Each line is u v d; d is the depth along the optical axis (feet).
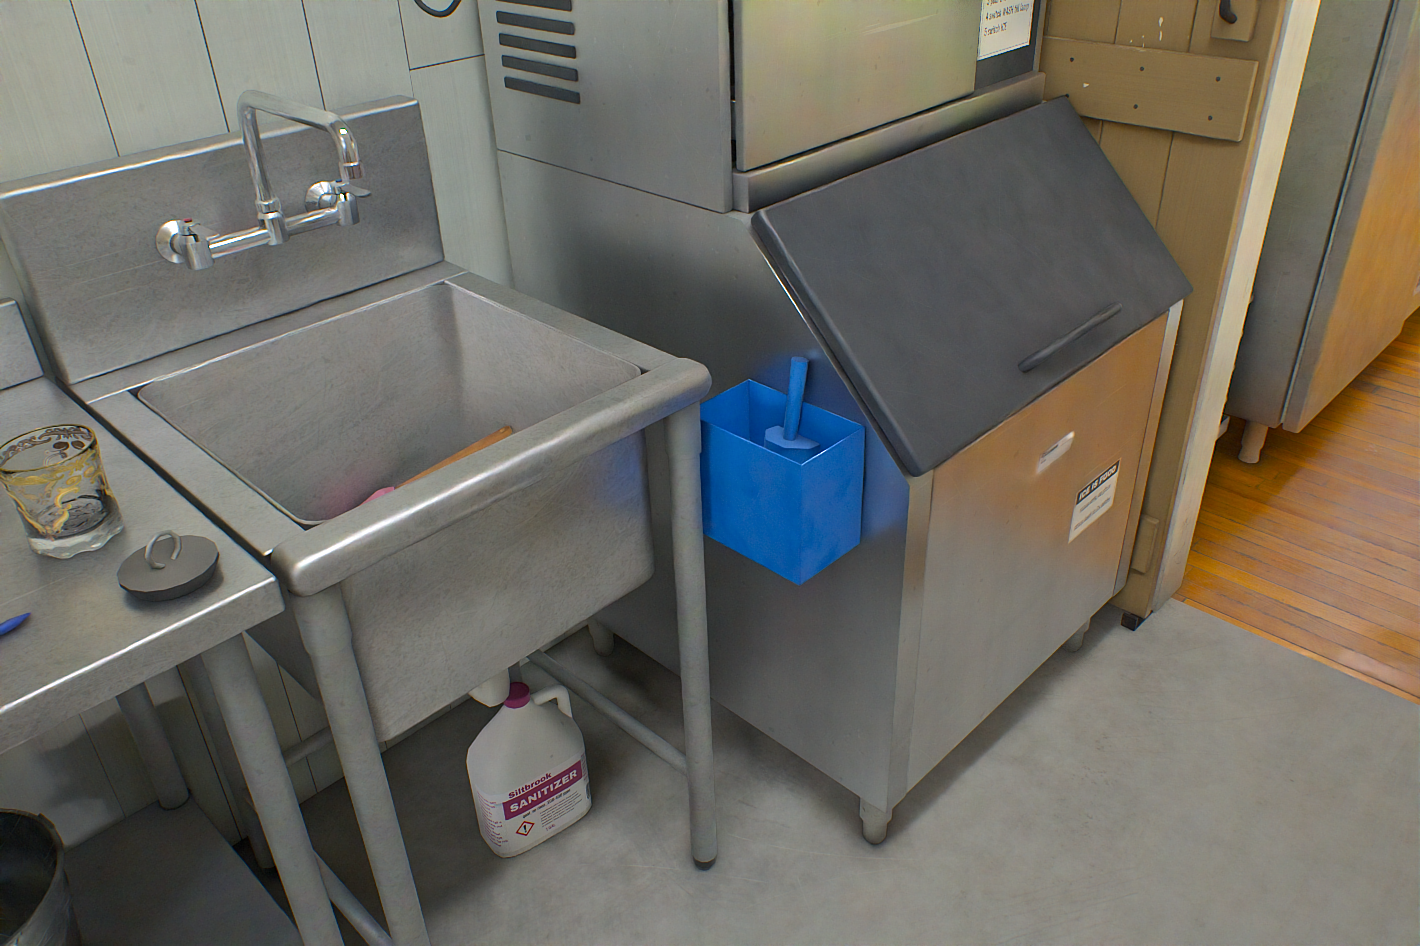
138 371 4.503
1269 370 8.498
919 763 5.552
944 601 5.092
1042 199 5.477
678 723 6.740
